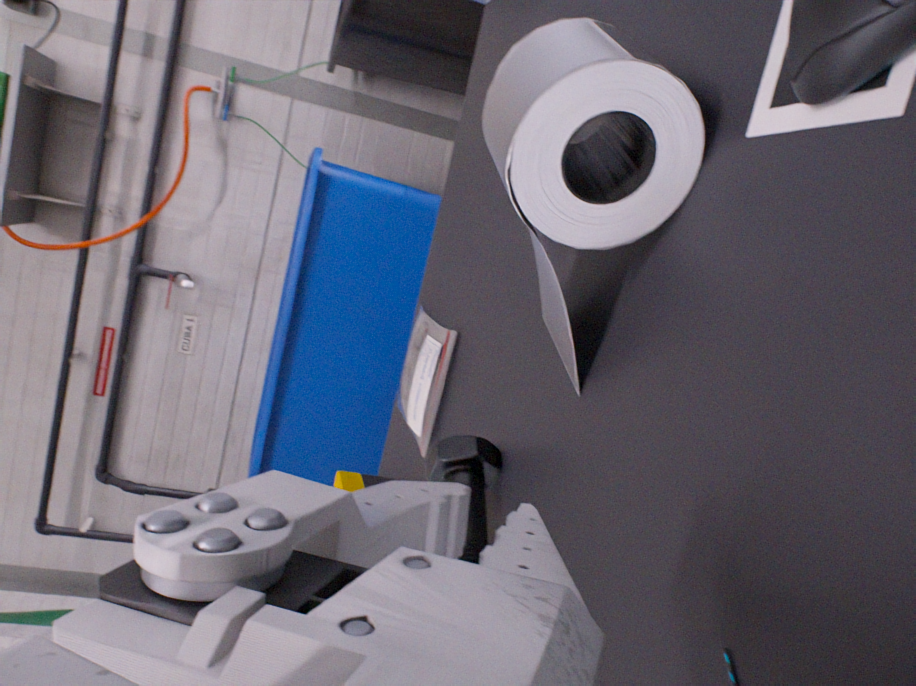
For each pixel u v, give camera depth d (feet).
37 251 6.414
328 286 5.141
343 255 5.124
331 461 5.416
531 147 0.843
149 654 0.289
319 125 6.726
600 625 0.904
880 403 0.567
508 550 0.449
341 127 6.773
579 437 1.058
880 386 0.570
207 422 7.041
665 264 0.918
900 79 0.609
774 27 0.793
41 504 6.544
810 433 0.631
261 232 6.801
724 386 0.758
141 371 6.811
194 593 0.322
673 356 0.861
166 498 7.100
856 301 0.610
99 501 6.964
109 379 6.762
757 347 0.719
